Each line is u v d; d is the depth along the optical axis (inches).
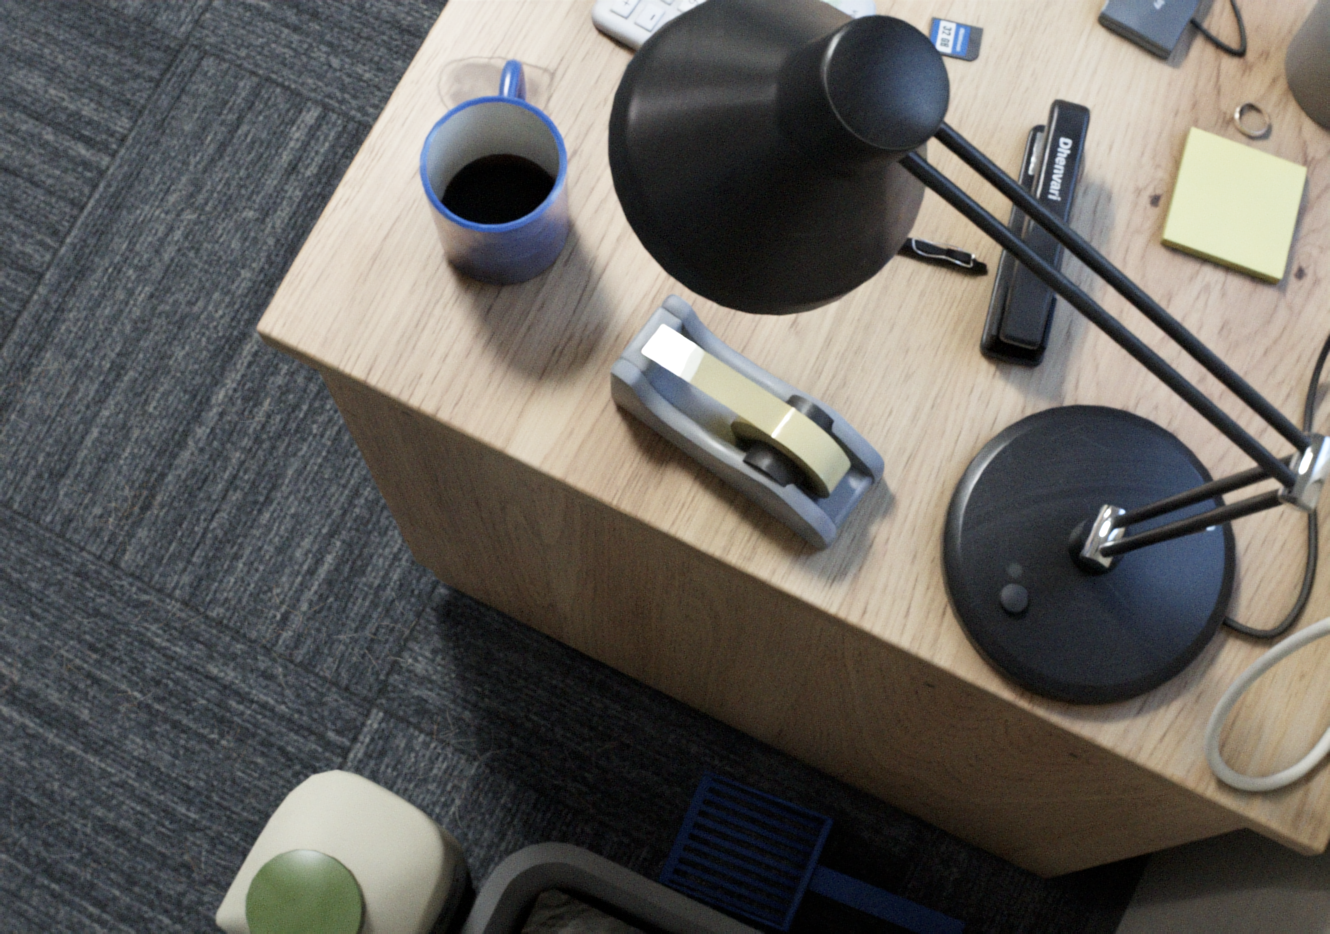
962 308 45.98
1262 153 46.58
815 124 28.73
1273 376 45.62
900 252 46.31
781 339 45.78
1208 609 43.54
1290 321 45.95
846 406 45.40
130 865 71.72
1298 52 46.40
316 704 73.25
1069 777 50.60
